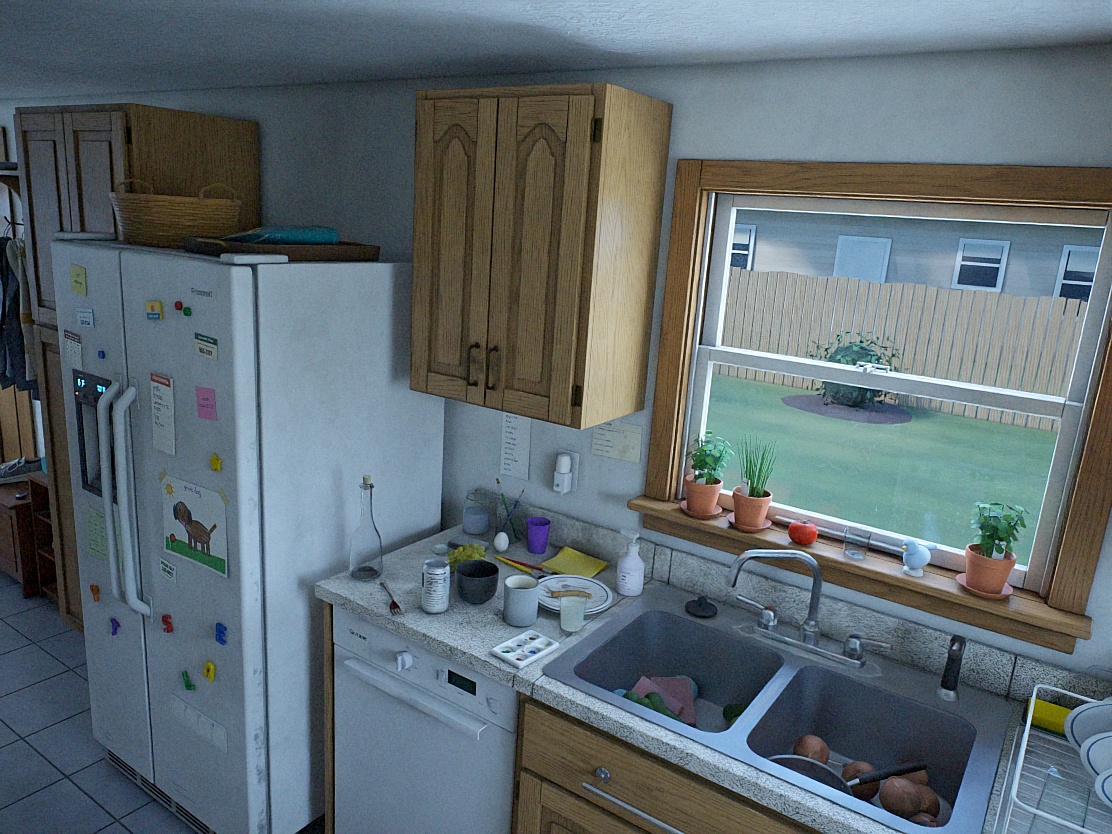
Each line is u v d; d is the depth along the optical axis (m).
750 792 1.425
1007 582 1.756
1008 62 1.559
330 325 2.058
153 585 2.244
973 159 1.619
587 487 2.293
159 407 2.055
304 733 2.262
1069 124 1.521
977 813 1.372
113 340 2.144
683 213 1.973
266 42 2.045
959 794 1.416
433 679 1.903
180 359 1.978
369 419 2.234
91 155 2.598
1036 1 1.266
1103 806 1.410
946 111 1.632
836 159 1.767
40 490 3.628
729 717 1.875
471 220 1.963
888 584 1.843
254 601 2.030
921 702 1.691
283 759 2.215
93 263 2.136
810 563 1.819
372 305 2.162
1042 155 1.553
